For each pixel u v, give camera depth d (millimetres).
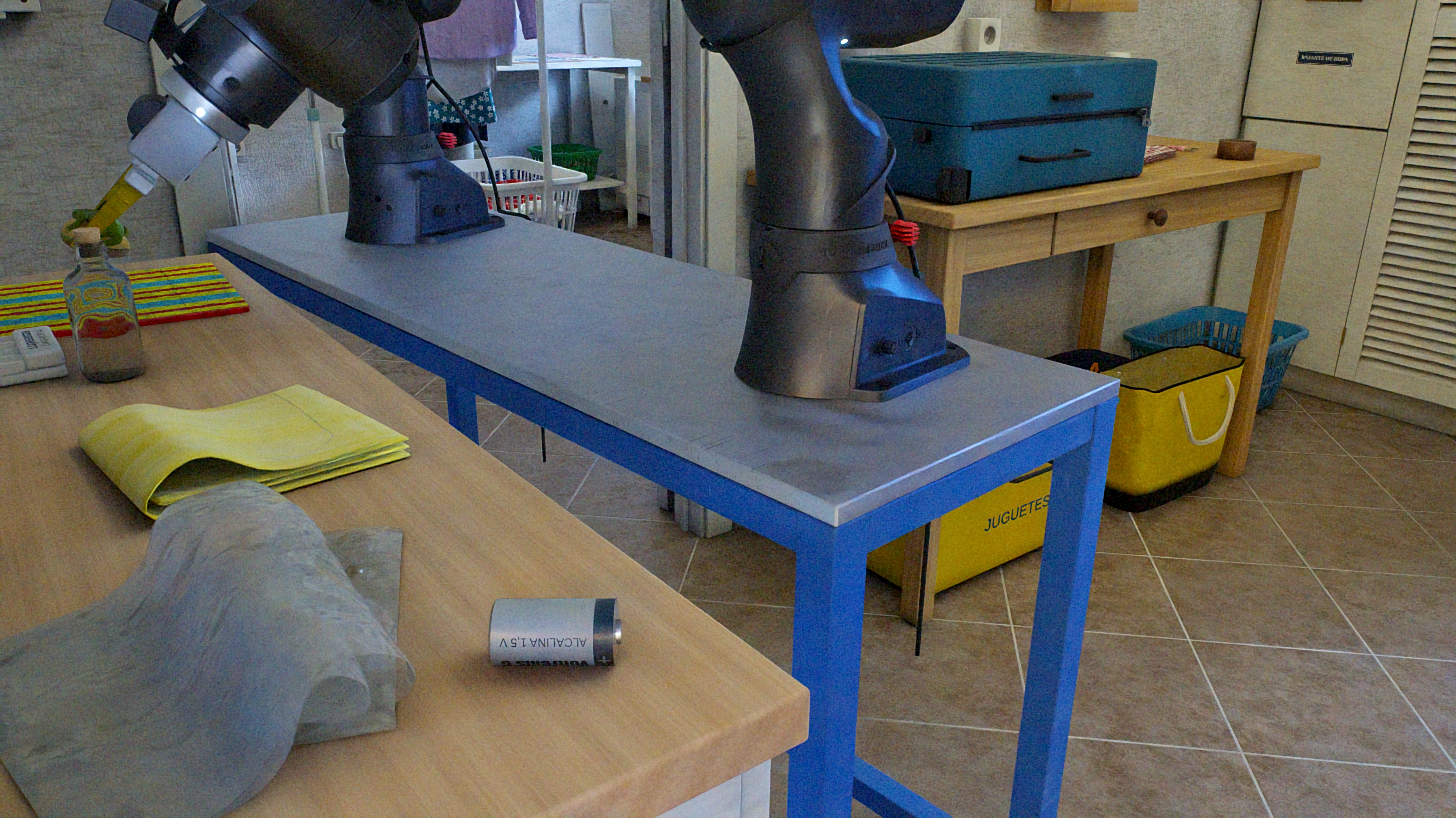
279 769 369
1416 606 2096
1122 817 1548
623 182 5357
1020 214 1802
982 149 1756
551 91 5544
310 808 352
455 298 1199
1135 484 2423
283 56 760
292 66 771
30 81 1378
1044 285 2817
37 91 1385
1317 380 3185
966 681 1851
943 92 1719
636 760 375
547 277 1291
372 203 1440
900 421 867
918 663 1899
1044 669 1064
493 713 399
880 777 1316
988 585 2153
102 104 1432
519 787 362
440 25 3475
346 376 744
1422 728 1744
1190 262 3227
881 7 839
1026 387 946
